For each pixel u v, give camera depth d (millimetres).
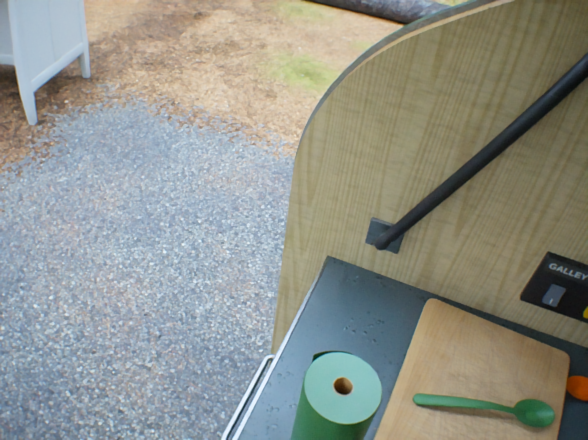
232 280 1863
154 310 1722
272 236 2066
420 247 687
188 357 1599
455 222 640
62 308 1680
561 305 640
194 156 2431
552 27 458
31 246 1872
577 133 511
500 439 541
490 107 533
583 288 610
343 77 600
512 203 592
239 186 2293
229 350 1636
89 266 1835
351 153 636
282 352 626
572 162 533
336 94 593
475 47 501
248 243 2020
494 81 514
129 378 1518
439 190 588
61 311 1670
